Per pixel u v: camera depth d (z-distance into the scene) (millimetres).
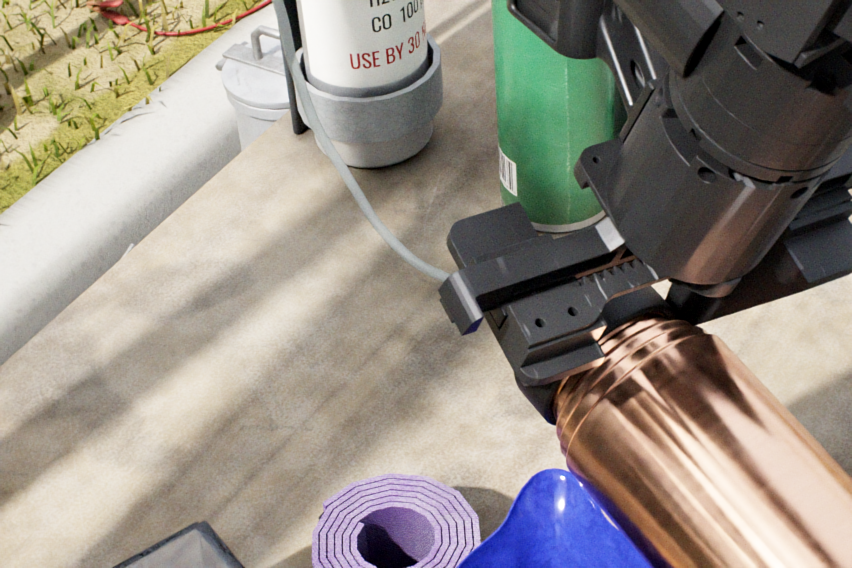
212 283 987
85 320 969
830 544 558
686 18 468
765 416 588
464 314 525
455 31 1168
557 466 865
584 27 545
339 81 1011
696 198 507
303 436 891
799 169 488
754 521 566
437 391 910
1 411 919
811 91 456
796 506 566
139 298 981
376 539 799
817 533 561
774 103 464
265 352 941
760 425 584
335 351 938
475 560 670
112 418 910
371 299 968
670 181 510
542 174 973
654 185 517
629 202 533
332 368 928
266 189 1050
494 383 912
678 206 514
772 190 496
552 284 547
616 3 496
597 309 540
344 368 927
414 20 1001
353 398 910
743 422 584
